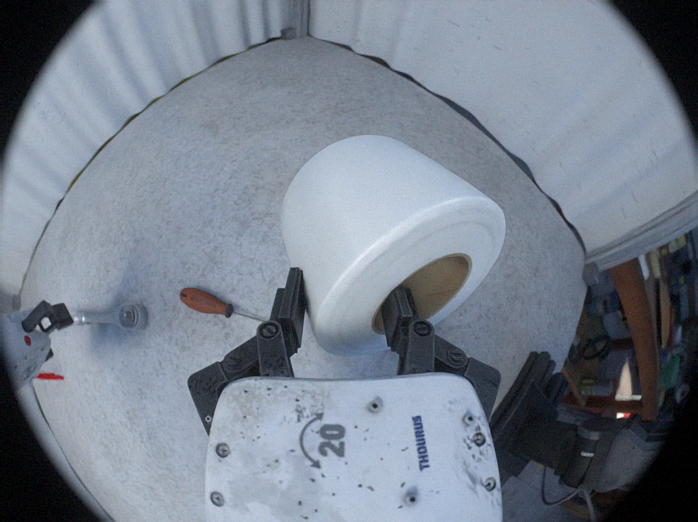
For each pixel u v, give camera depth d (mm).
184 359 225
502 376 266
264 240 285
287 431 55
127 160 296
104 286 226
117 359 199
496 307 297
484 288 303
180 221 277
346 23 413
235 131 336
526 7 137
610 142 190
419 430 56
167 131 325
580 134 244
